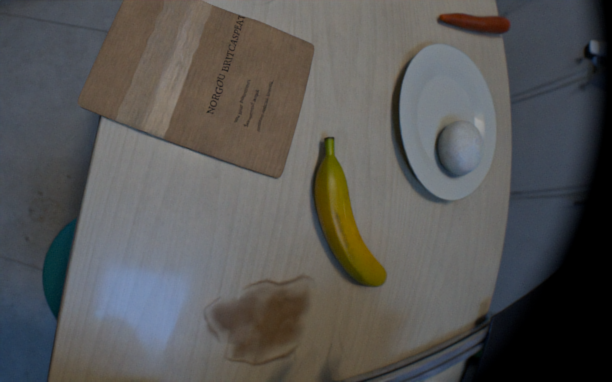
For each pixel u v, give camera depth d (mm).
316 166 319
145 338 269
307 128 331
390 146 324
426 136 322
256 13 367
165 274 290
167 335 270
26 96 1089
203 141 322
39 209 986
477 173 297
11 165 1024
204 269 291
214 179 317
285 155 319
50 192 1003
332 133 329
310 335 265
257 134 325
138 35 353
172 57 343
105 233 301
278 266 291
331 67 350
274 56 347
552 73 714
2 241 951
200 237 301
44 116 1071
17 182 1009
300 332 267
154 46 349
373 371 240
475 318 247
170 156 323
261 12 367
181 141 322
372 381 221
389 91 342
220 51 349
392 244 292
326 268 288
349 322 267
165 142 327
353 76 347
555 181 606
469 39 365
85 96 334
